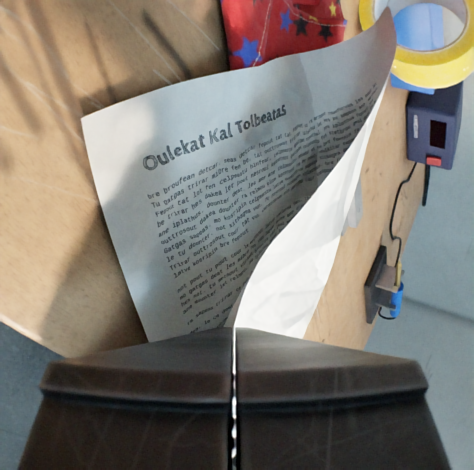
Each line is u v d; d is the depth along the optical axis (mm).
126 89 121
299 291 191
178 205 153
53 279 118
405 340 1421
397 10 281
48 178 107
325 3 209
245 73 147
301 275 183
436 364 1318
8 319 106
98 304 138
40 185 105
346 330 495
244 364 53
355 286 462
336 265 367
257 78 152
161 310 161
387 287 510
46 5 85
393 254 652
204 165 155
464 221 951
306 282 191
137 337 161
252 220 185
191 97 138
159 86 132
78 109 107
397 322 1474
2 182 94
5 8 75
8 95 87
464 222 954
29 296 111
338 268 376
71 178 114
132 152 129
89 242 127
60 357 1088
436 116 442
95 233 128
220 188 165
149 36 120
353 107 206
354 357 55
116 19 107
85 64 104
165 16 122
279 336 96
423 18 292
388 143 426
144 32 118
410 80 277
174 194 150
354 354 58
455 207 931
